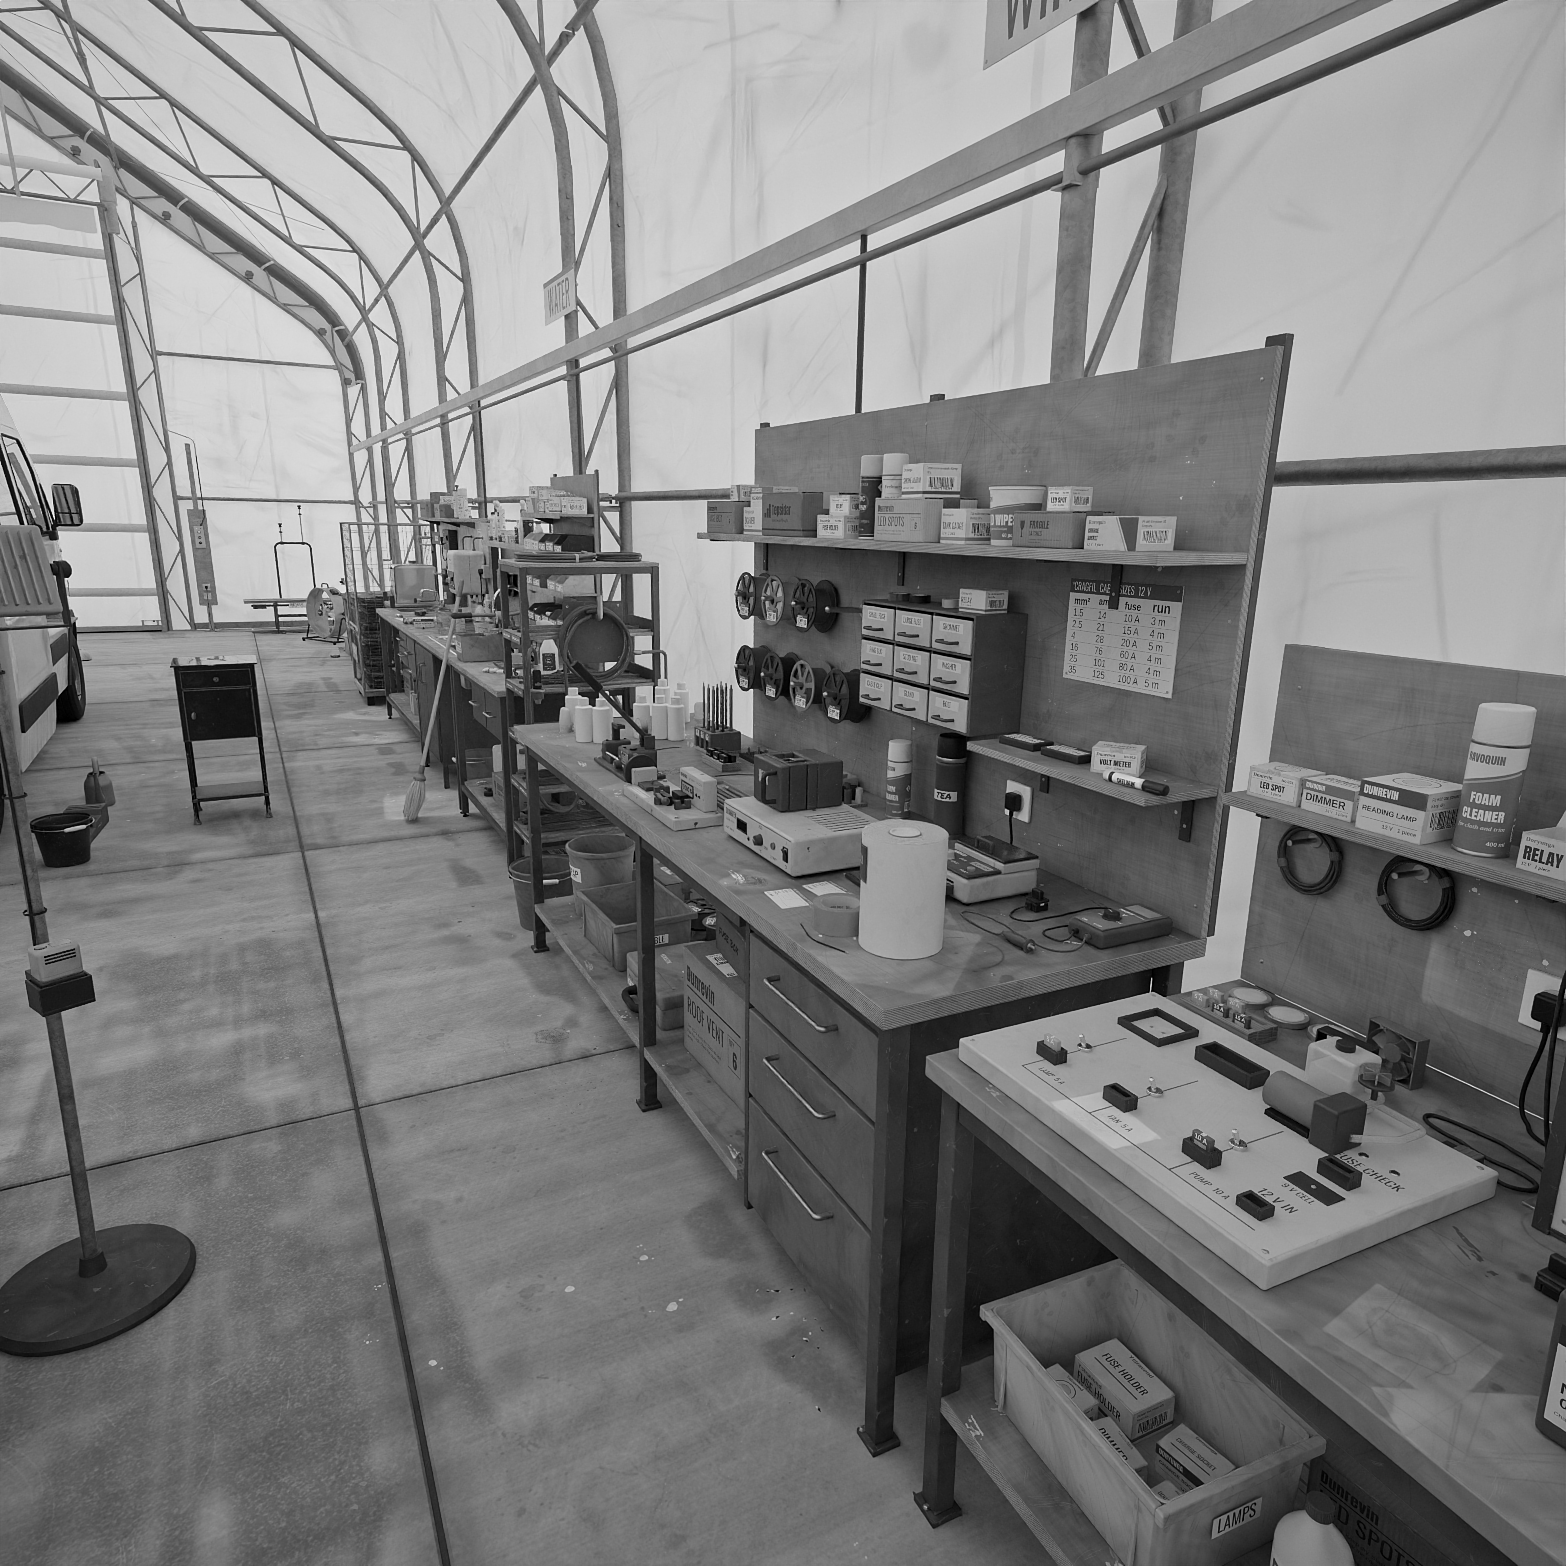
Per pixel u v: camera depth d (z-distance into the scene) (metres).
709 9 4.287
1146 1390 1.728
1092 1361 1.782
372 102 7.996
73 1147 2.279
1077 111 2.157
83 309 13.468
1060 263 2.253
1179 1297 1.275
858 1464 1.951
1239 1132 1.418
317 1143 2.905
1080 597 2.214
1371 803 1.580
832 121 3.593
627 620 4.885
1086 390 2.148
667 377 5.130
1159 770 2.073
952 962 1.904
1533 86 1.756
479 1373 2.144
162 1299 2.320
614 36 5.080
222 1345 2.219
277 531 15.024
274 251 13.858
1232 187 2.248
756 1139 2.382
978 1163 1.985
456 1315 2.294
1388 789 1.554
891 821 1.994
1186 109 2.266
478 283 8.392
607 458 6.053
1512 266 1.798
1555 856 1.386
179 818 5.907
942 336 3.167
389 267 11.068
